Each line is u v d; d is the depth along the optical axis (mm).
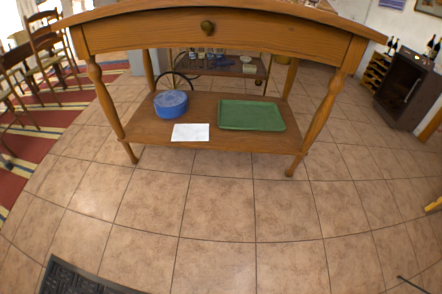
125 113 1249
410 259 494
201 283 528
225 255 616
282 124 872
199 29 403
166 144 755
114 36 404
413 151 1123
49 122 1131
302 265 578
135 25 386
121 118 1203
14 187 644
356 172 942
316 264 575
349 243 627
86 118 1191
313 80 1942
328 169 956
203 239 660
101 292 427
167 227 683
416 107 1096
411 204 738
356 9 1882
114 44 423
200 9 363
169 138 772
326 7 440
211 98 1035
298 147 775
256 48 437
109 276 488
